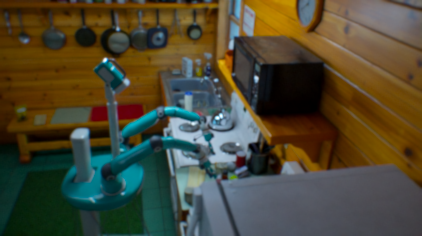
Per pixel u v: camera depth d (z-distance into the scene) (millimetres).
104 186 2241
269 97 1874
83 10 4019
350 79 1691
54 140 4662
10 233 3227
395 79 1397
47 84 4334
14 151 4399
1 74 4175
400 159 1395
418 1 1262
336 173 1295
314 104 1951
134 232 3297
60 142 4227
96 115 4320
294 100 1914
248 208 1111
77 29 4135
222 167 2563
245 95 2065
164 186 3915
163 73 4495
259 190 1191
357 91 1643
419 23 1263
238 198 1151
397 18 1367
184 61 4384
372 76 1532
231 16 4103
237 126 3231
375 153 1542
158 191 3836
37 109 4441
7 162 4192
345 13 1701
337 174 1289
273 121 1883
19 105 4373
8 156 4300
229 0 4098
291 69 1830
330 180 1256
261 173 2644
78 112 4381
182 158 2773
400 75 1369
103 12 4095
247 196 1162
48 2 3787
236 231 1035
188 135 3092
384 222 1080
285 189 1201
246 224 1049
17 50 4099
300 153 2272
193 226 1214
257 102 1873
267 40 2185
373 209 1130
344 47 1727
